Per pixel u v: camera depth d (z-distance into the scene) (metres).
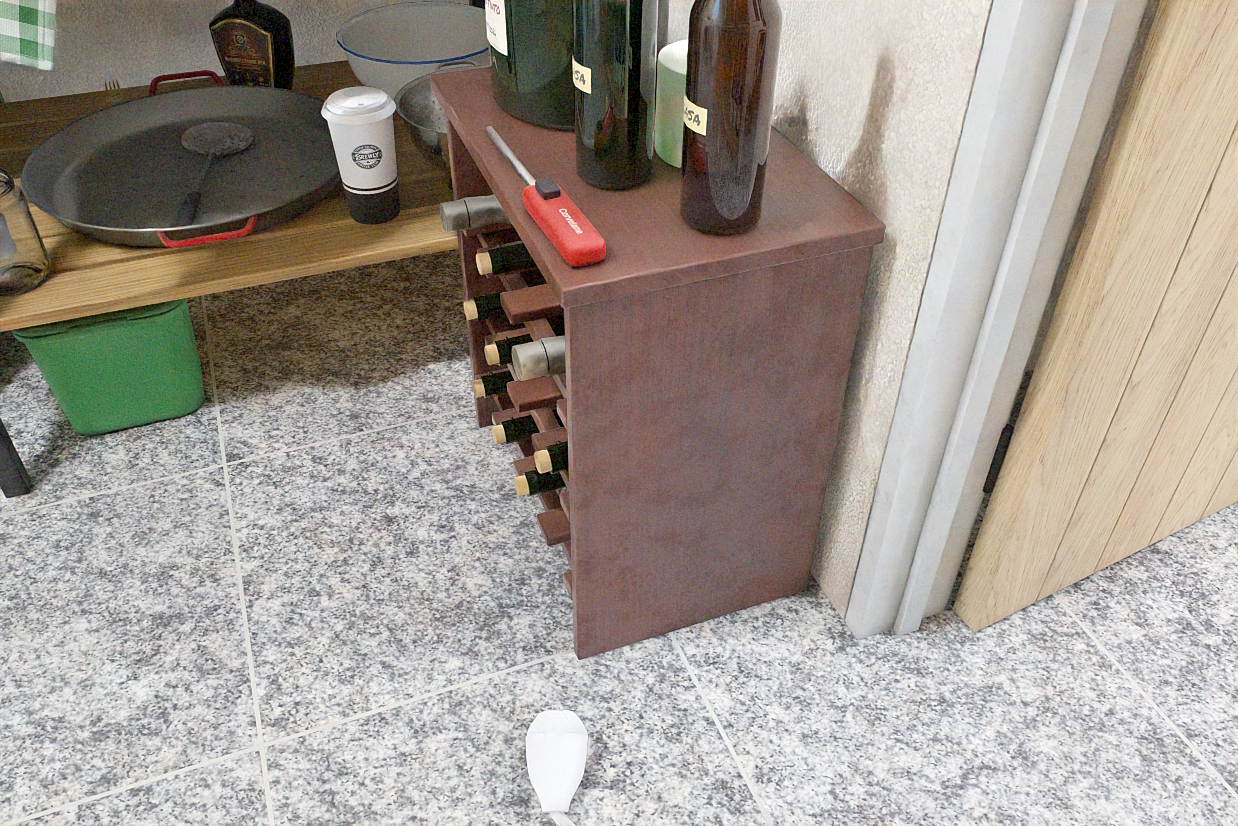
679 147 0.979
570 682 1.147
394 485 1.384
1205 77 0.783
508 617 1.216
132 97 1.743
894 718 1.117
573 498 1.004
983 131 0.796
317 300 1.721
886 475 1.050
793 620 1.218
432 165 1.565
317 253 1.366
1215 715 1.125
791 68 1.046
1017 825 1.025
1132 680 1.159
